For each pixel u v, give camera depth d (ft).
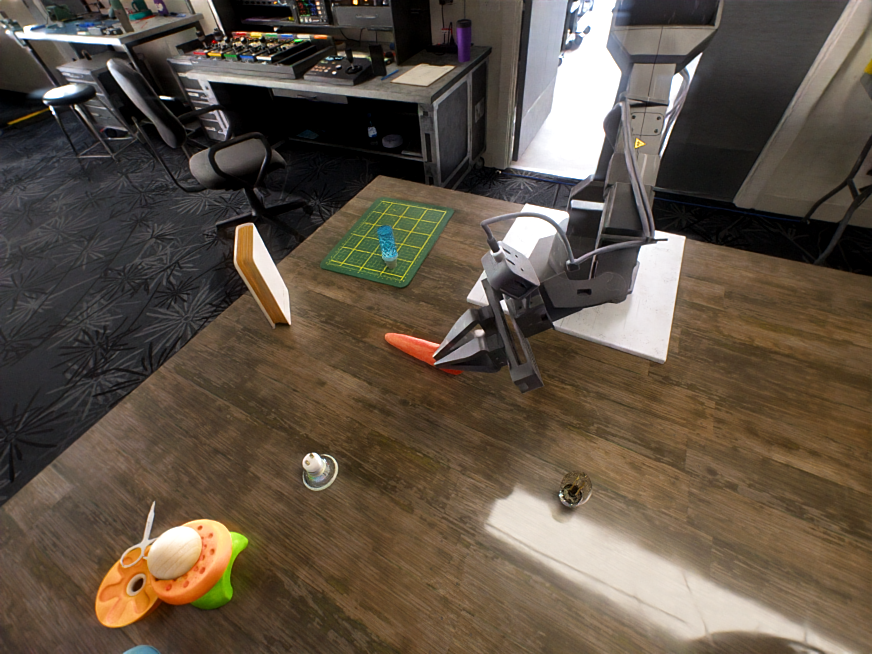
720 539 1.479
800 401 1.823
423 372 2.090
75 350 6.181
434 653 1.320
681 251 2.523
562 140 9.784
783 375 1.919
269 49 7.174
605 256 1.277
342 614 1.411
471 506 1.623
